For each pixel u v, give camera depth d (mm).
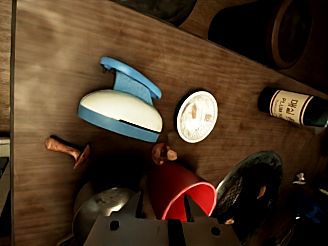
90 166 285
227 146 433
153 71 284
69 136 255
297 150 633
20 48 199
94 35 230
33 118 227
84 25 221
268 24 797
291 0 770
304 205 704
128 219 132
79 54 229
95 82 249
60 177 268
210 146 404
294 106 361
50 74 221
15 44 196
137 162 325
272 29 784
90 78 244
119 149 300
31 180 250
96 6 221
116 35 242
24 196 252
